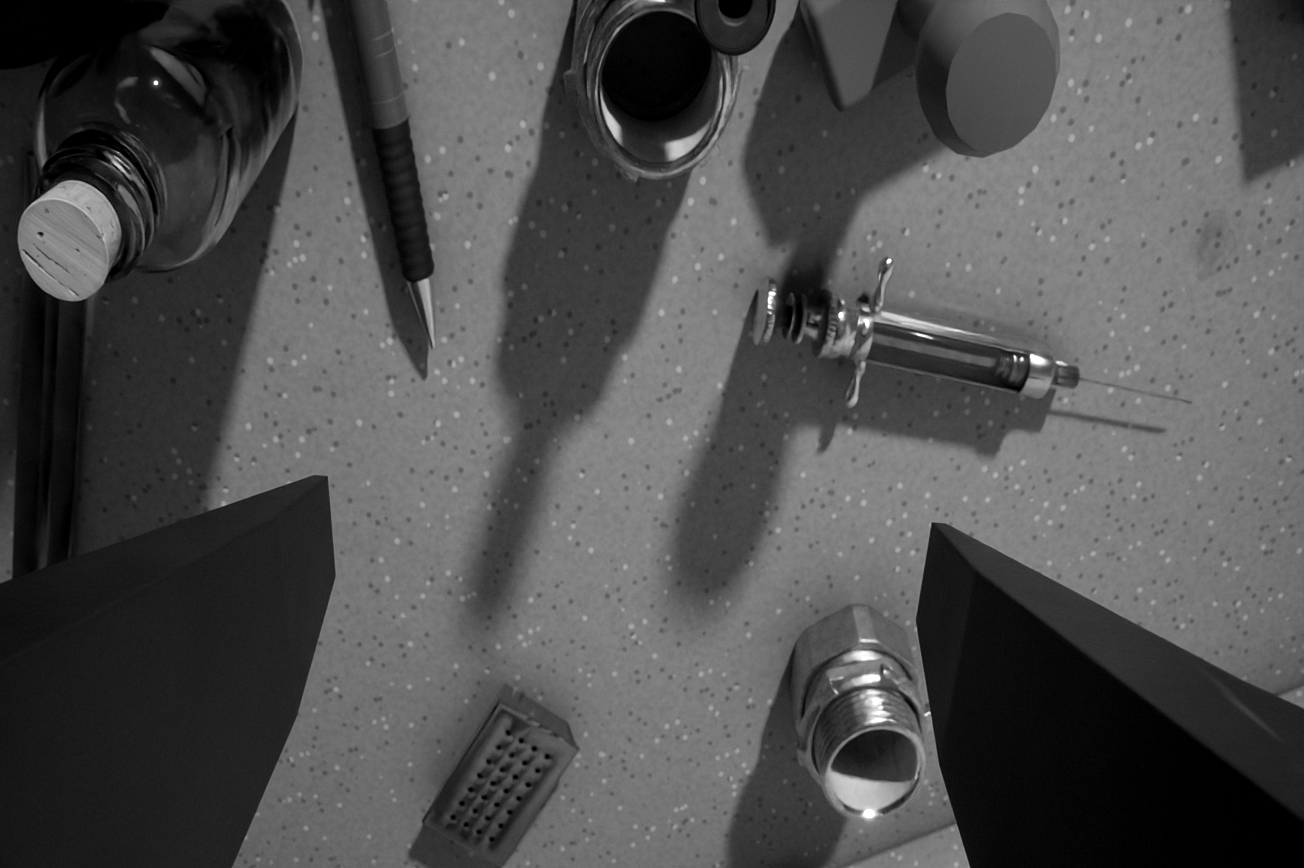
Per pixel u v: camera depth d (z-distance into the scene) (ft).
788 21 0.918
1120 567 1.167
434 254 0.989
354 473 1.078
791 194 0.981
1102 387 1.076
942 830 1.306
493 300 1.010
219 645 0.302
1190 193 0.997
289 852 1.283
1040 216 1.000
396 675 1.183
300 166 0.950
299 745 1.217
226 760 0.313
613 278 1.006
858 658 1.130
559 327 1.024
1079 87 0.953
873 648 1.135
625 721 1.224
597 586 1.147
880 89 0.880
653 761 1.251
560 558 1.130
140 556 0.285
